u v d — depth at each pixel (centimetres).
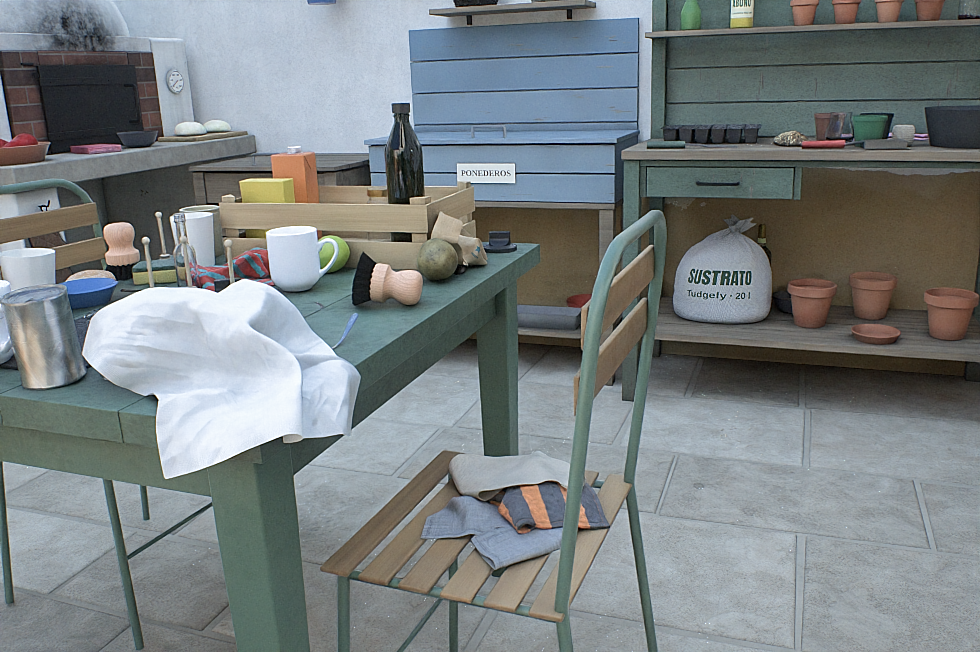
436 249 144.1
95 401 96.0
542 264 346.4
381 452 258.3
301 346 112.5
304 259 140.5
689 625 172.5
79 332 122.4
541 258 345.8
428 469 142.0
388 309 130.3
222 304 100.4
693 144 266.2
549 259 344.8
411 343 120.3
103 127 323.5
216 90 375.9
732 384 303.4
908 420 267.1
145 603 185.8
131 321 97.2
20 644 172.6
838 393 291.5
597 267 338.7
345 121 358.5
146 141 316.8
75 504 231.7
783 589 183.1
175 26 374.1
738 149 258.9
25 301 97.5
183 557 203.8
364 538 121.2
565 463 138.2
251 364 98.0
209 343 98.6
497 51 326.3
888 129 264.1
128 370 96.0
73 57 309.2
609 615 177.0
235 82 371.4
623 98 315.0
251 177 315.1
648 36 291.6
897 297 303.7
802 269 312.5
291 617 102.7
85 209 191.4
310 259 141.3
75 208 189.0
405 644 137.9
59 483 244.5
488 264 158.9
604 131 312.6
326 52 352.9
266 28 359.1
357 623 176.9
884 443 251.6
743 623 172.4
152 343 96.9
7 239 174.6
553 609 103.5
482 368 177.1
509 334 174.1
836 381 302.5
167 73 357.0
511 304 174.0
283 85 363.8
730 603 179.1
